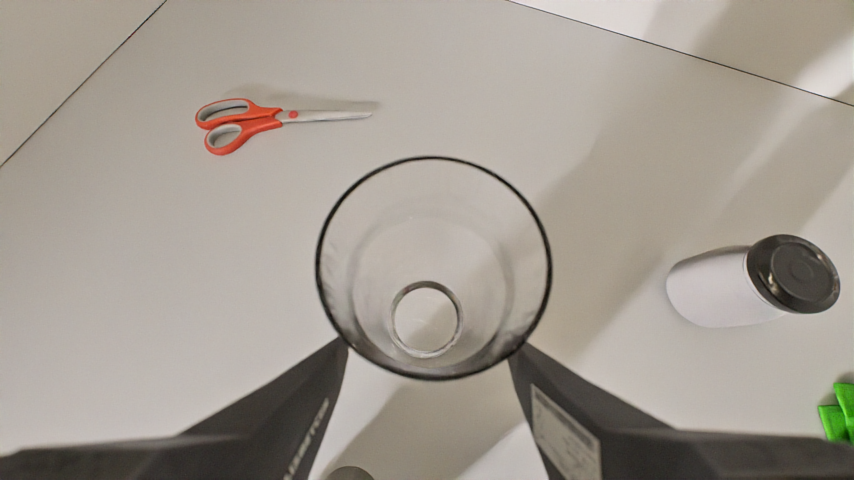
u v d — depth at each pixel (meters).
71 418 0.276
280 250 0.325
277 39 0.419
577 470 0.075
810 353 0.290
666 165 0.355
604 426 0.066
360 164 0.357
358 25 0.426
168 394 0.282
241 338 0.297
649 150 0.361
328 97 0.387
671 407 0.277
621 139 0.366
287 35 0.421
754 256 0.226
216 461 0.055
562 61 0.404
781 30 0.348
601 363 0.289
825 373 0.285
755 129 0.370
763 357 0.289
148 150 0.364
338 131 0.371
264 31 0.424
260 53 0.411
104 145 0.367
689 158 0.358
